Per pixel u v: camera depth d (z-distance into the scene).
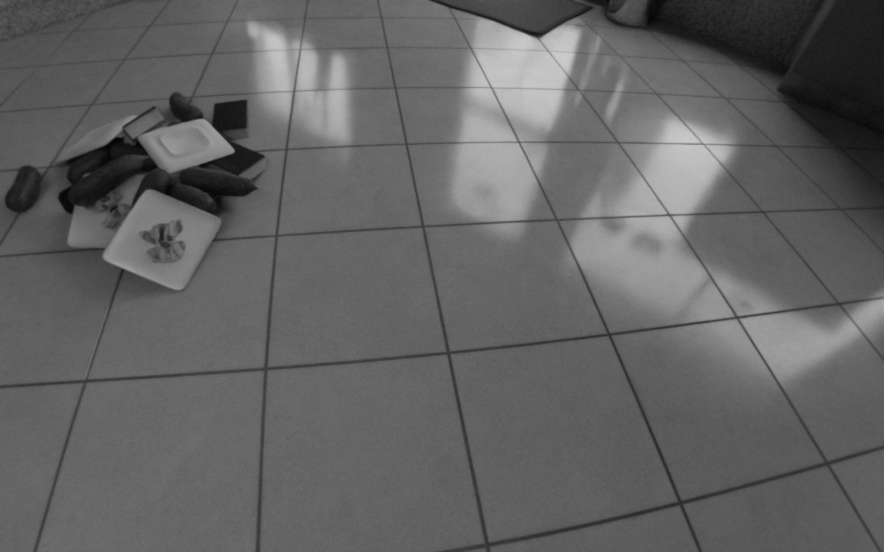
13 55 1.363
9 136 1.059
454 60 1.477
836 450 0.675
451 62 1.464
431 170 1.067
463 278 0.859
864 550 0.573
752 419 0.705
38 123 1.103
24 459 0.570
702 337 0.811
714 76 1.630
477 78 1.401
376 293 0.821
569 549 0.566
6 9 1.388
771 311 0.866
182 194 0.867
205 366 0.697
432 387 0.710
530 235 0.950
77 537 0.518
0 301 0.735
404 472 0.620
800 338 0.825
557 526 0.584
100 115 1.141
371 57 1.448
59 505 0.539
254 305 0.782
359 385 0.702
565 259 0.913
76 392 0.644
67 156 0.959
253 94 1.248
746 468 0.649
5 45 1.413
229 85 1.276
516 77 1.431
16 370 0.655
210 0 1.748
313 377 0.703
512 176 1.077
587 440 0.668
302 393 0.684
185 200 0.864
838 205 1.143
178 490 0.572
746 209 1.083
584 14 1.936
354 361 0.729
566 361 0.758
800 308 0.879
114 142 0.986
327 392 0.689
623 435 0.677
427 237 0.922
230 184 0.908
